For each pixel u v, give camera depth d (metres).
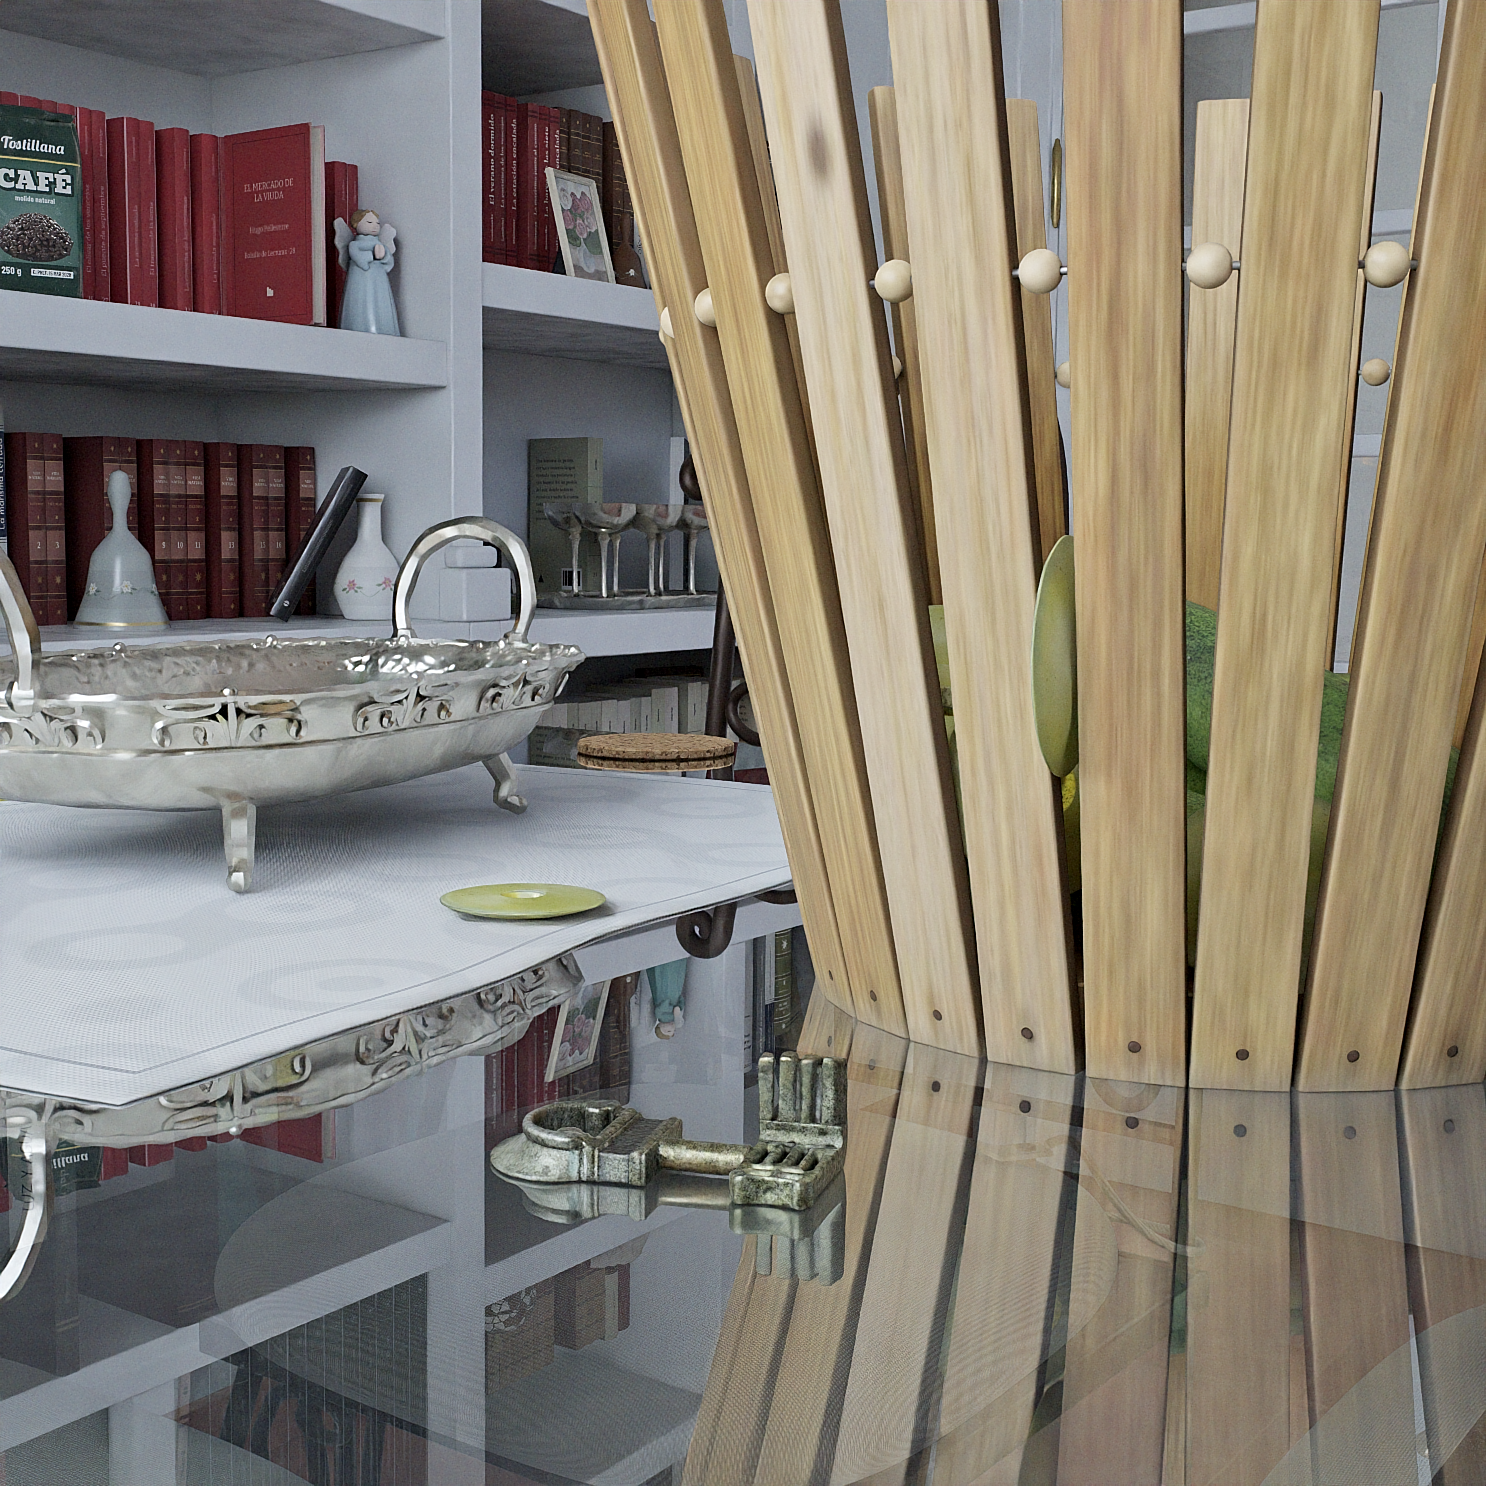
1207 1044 0.466
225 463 2.087
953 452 0.444
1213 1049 0.467
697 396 0.519
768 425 0.484
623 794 0.969
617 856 0.788
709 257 0.485
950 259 0.430
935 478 0.449
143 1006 0.537
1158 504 0.428
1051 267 0.419
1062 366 0.702
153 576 1.896
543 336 2.450
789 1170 0.391
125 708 0.647
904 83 0.423
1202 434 0.696
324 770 0.711
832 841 0.516
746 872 0.752
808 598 0.491
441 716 0.764
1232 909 0.454
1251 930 0.455
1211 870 0.452
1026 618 0.447
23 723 0.660
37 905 0.676
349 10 1.938
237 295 1.968
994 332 0.430
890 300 0.442
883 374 0.452
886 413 0.453
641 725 2.585
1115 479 0.429
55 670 0.847
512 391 2.690
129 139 1.877
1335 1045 0.464
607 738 1.169
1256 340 0.412
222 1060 0.483
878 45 2.733
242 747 0.681
